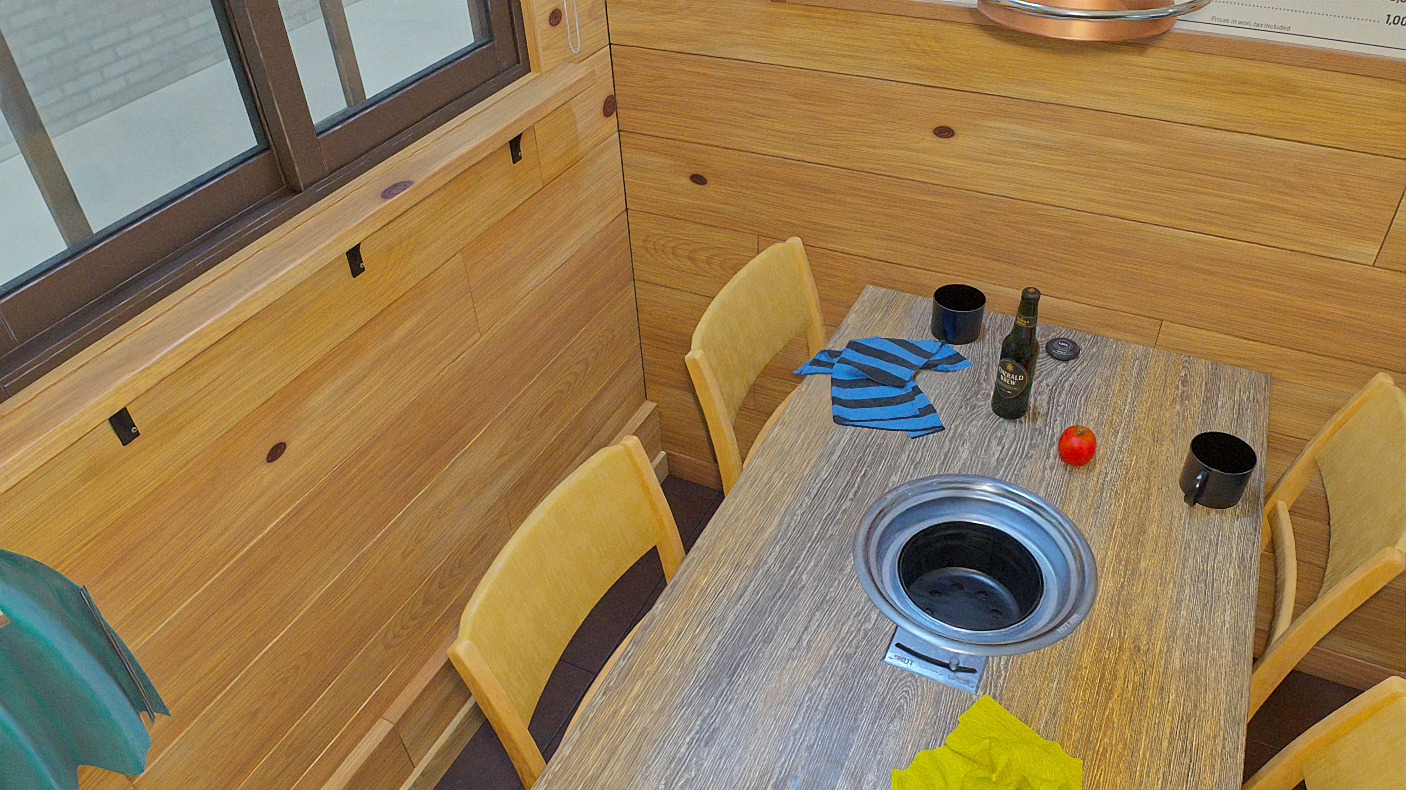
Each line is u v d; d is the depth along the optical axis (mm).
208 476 1257
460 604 1888
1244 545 1338
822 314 1902
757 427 2304
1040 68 1531
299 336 1343
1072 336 1744
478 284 1686
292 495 1406
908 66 1628
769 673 1213
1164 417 1559
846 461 1512
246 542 1346
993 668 1202
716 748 1133
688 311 2186
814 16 1651
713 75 1806
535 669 1253
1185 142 1494
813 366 1698
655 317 2244
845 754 1120
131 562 1179
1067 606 1286
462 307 1662
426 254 1544
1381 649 1867
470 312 1686
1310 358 1601
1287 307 1569
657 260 2138
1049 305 1770
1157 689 1165
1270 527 1626
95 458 1101
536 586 1265
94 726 1098
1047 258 1717
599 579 1376
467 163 1470
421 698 1782
